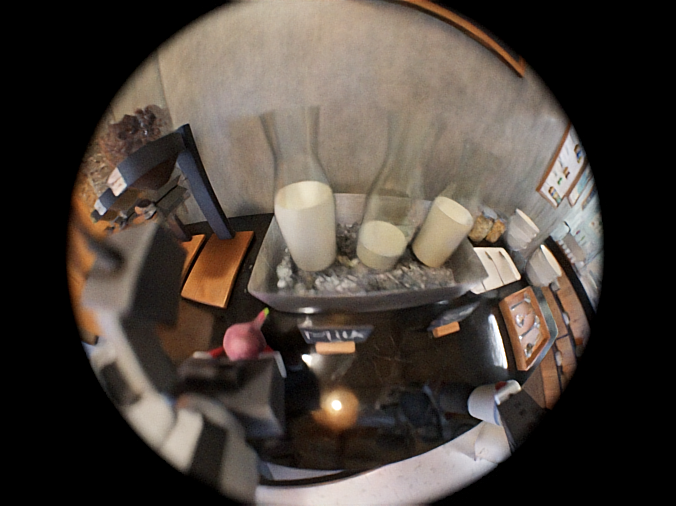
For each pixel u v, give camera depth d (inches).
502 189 12.61
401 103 8.18
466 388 5.00
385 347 8.25
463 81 4.46
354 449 3.54
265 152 11.94
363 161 13.29
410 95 7.37
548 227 15.72
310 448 3.57
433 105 7.58
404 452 2.88
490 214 11.37
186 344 6.80
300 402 5.83
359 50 4.58
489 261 12.36
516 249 12.45
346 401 5.96
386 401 5.76
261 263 8.61
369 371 7.25
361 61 5.44
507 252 13.60
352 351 7.73
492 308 8.76
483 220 12.59
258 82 6.25
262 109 8.44
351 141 11.67
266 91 7.13
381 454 3.07
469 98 5.60
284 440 3.80
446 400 4.89
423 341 8.20
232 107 7.49
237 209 17.08
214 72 4.00
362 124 10.27
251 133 10.09
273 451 3.05
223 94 6.14
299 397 6.05
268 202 16.79
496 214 12.31
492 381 4.47
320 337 7.45
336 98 8.36
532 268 8.58
